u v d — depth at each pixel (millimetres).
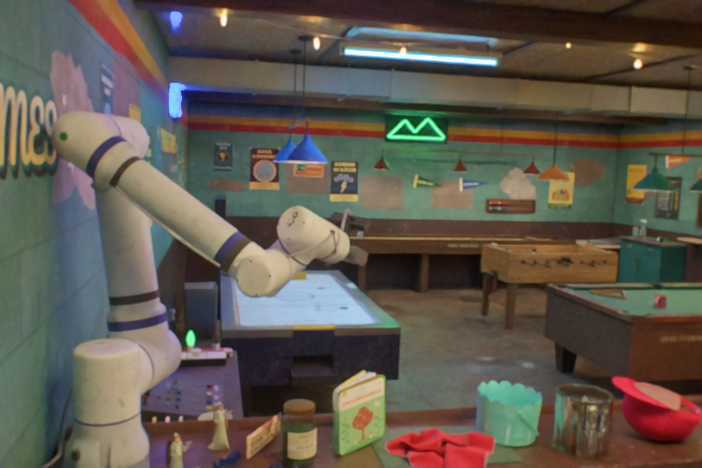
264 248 9280
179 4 3106
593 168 10245
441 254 9867
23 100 1359
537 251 8000
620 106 6135
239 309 4491
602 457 1696
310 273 6019
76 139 1490
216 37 4640
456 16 3403
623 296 5408
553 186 10131
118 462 1513
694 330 4744
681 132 8913
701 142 8542
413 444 1709
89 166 1495
